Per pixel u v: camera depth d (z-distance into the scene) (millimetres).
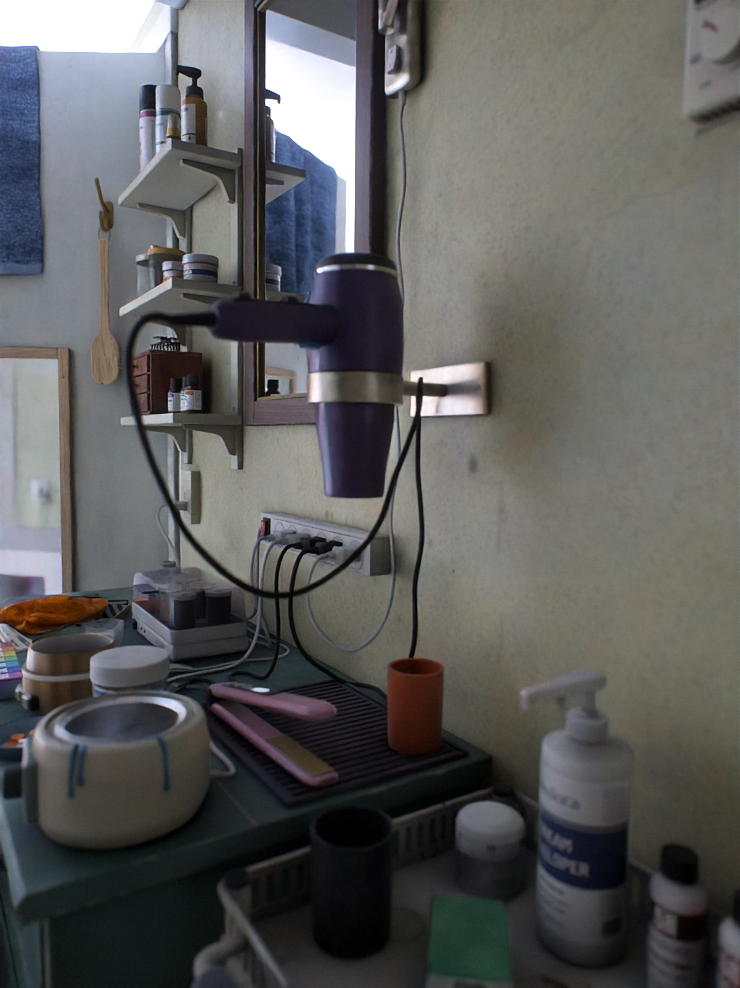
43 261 1675
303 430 1131
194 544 595
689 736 578
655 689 603
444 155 819
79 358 1691
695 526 569
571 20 660
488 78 755
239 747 757
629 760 540
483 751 764
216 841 592
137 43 1860
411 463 889
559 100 674
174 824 591
